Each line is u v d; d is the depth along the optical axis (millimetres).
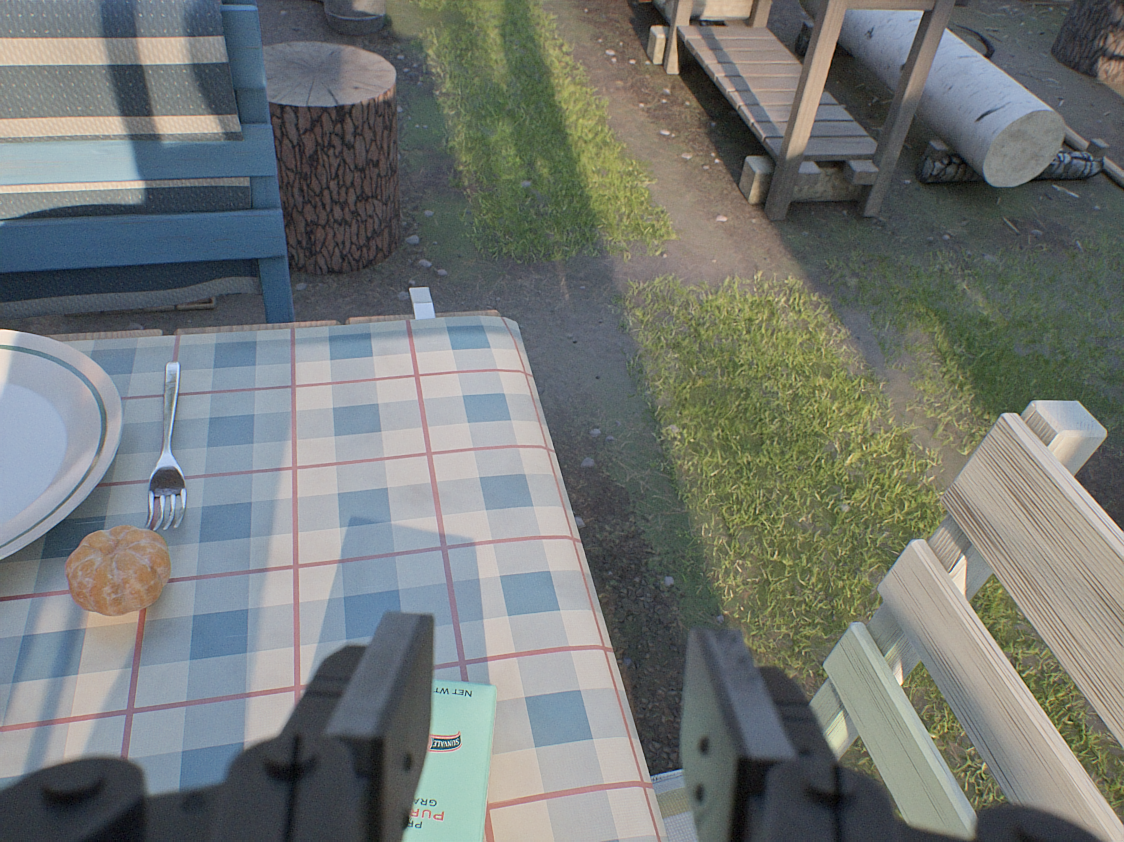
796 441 1870
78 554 563
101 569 554
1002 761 600
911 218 2598
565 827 506
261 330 798
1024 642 1557
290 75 1960
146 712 535
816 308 2224
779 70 2858
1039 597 573
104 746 518
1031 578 579
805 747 108
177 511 644
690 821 764
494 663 576
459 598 610
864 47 3057
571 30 3390
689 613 1535
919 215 2615
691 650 132
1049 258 2505
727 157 2760
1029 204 2727
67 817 80
